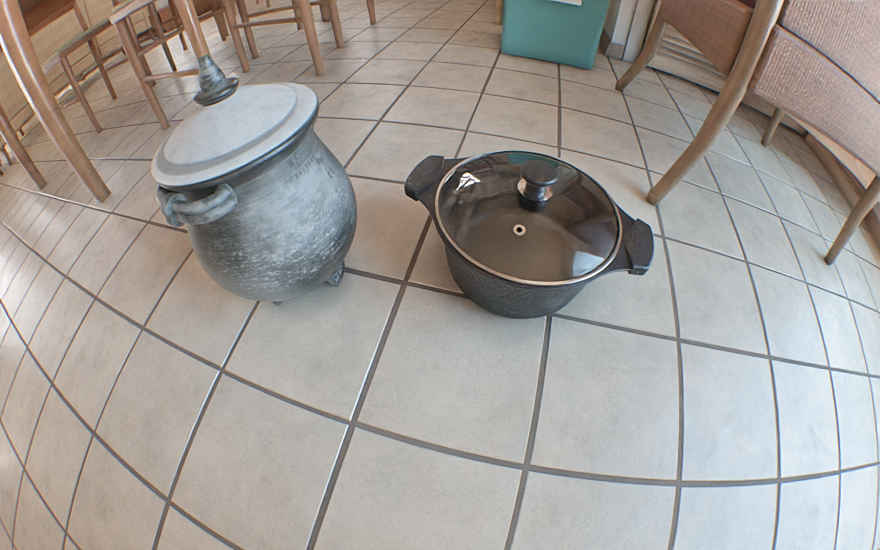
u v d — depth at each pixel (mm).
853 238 558
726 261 498
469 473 333
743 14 284
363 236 525
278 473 324
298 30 1322
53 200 671
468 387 390
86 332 410
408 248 510
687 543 259
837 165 713
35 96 317
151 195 617
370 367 406
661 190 543
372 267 490
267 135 246
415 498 317
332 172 340
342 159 644
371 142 676
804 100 298
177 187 227
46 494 224
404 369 403
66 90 2116
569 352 413
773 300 447
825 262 500
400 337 428
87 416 325
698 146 462
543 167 359
